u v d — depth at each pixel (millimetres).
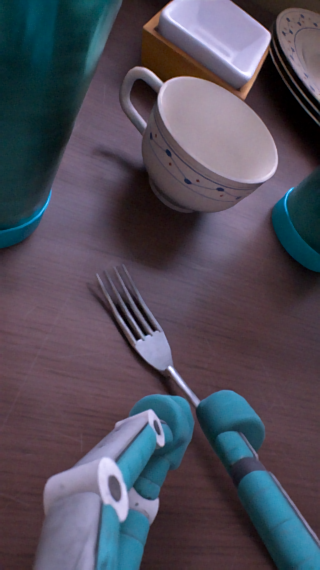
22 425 185
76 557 74
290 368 271
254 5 542
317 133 446
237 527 206
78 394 203
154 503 153
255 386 252
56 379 201
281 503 131
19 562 161
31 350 203
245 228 317
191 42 320
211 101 288
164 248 272
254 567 201
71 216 251
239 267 294
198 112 294
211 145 309
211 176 238
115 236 258
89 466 93
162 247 271
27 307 212
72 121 171
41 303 216
